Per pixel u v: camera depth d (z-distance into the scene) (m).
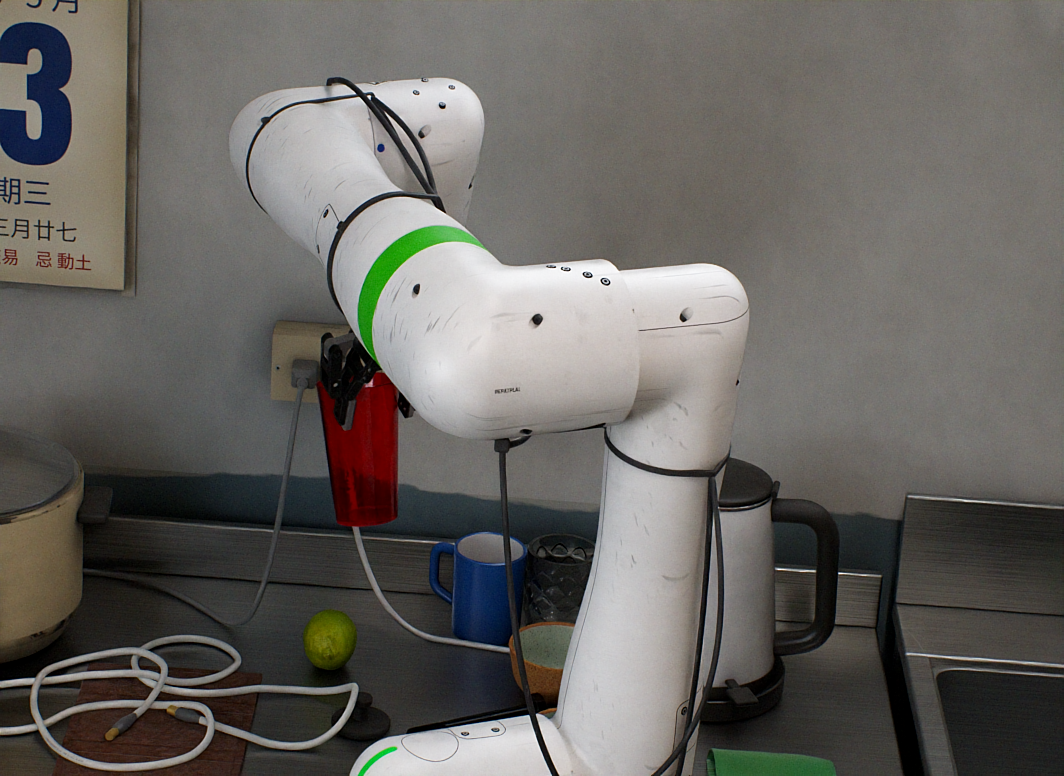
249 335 3.214
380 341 2.326
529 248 3.175
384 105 2.615
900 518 3.274
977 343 3.204
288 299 3.199
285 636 3.156
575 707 2.493
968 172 3.140
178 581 3.257
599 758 2.490
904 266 3.176
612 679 2.462
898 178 3.143
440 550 3.197
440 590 3.213
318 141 2.552
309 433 3.251
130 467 3.268
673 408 2.354
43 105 3.109
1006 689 3.143
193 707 2.962
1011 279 3.179
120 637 3.127
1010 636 3.190
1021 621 3.226
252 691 3.022
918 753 3.122
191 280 3.193
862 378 3.220
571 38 3.097
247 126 2.630
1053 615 3.245
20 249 3.164
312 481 3.270
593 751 2.491
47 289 3.196
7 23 3.079
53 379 3.234
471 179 2.712
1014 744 3.164
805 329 3.202
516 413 2.274
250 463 3.264
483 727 2.503
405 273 2.319
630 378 2.302
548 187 3.152
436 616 3.226
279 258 3.184
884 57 3.099
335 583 3.269
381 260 2.351
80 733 2.925
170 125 3.136
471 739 2.481
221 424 3.249
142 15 3.096
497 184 3.152
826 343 3.207
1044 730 3.158
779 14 3.085
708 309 2.339
